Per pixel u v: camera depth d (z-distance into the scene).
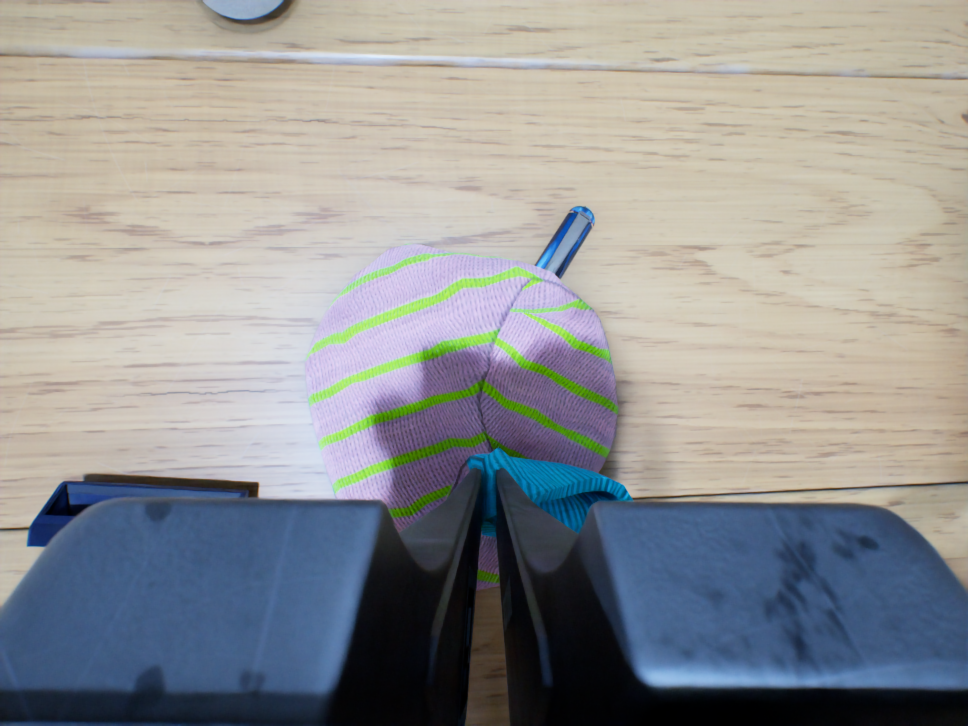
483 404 0.163
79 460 0.169
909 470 0.194
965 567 0.195
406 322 0.156
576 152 0.187
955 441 0.196
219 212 0.176
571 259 0.178
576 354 0.168
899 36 0.200
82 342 0.171
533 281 0.146
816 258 0.194
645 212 0.189
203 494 0.164
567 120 0.187
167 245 0.174
